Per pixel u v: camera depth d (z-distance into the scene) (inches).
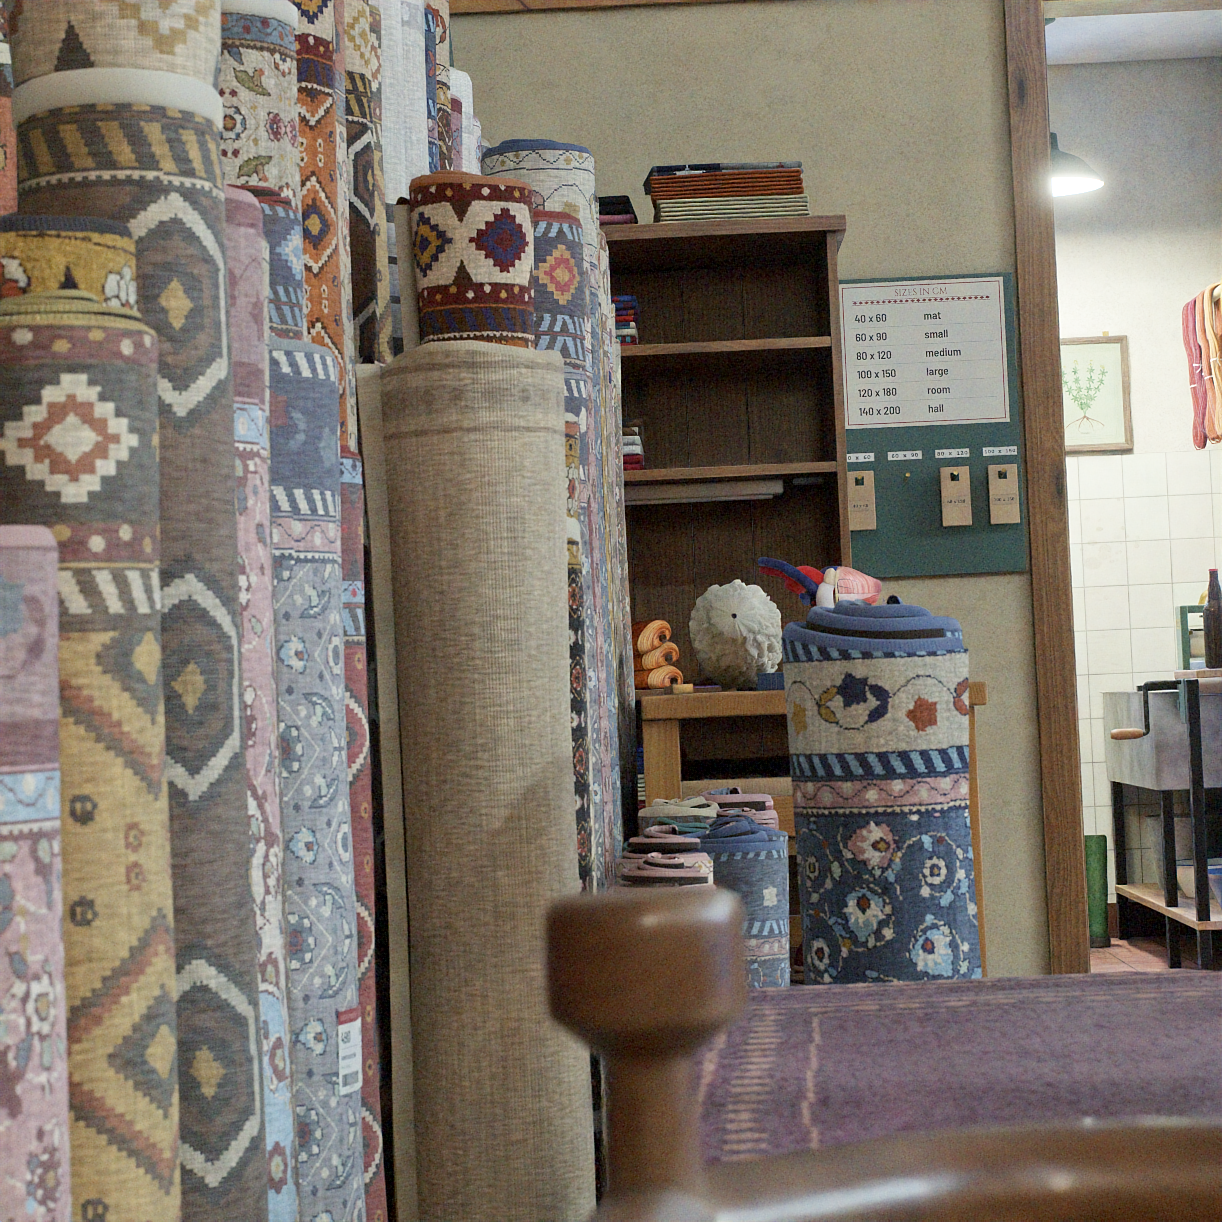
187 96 58.41
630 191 237.81
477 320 104.26
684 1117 16.75
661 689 218.23
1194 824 325.72
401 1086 85.12
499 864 83.67
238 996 58.32
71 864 48.00
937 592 236.36
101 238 53.42
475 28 238.46
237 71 88.37
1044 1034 59.91
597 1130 95.30
